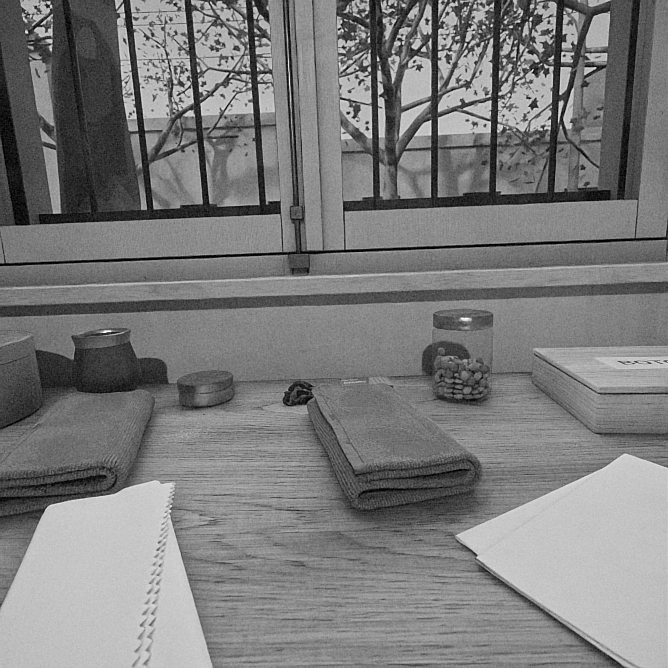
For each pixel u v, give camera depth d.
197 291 0.617
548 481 0.328
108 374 0.505
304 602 0.222
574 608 0.207
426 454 0.312
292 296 0.651
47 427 0.392
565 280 0.604
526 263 0.669
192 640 0.187
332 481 0.340
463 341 0.658
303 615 0.214
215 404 0.529
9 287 0.635
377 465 0.295
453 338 0.658
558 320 0.650
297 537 0.274
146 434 0.449
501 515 0.284
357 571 0.242
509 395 0.525
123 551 0.245
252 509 0.306
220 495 0.326
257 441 0.421
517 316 0.650
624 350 0.532
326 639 0.200
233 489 0.334
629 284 0.638
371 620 0.209
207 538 0.276
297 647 0.196
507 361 0.663
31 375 0.528
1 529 0.295
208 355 0.671
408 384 0.585
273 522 0.290
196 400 0.521
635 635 0.191
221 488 0.336
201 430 0.454
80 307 0.661
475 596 0.221
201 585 0.236
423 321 0.654
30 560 0.242
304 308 0.654
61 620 0.200
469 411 0.478
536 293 0.643
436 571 0.240
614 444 0.385
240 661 0.191
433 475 0.317
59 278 0.688
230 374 0.560
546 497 0.302
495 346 0.659
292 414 0.490
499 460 0.364
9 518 0.307
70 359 0.676
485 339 0.657
